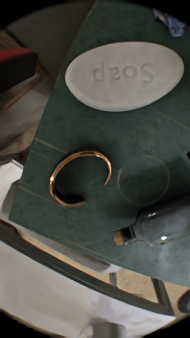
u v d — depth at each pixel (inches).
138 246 7.00
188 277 7.45
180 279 7.49
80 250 7.16
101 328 17.82
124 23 4.85
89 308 17.70
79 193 6.46
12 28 10.16
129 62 4.34
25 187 6.49
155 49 4.08
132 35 4.96
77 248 7.14
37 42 13.88
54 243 33.61
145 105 5.14
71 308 17.85
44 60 17.46
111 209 6.59
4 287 17.54
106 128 5.80
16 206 6.73
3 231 16.89
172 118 5.62
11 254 15.96
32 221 6.88
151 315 17.92
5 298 18.22
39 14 10.38
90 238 6.98
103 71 4.45
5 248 15.80
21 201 6.66
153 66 4.23
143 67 4.34
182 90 5.36
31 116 31.49
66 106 5.66
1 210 32.17
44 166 6.24
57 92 5.54
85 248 7.12
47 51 16.20
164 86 4.29
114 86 4.52
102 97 4.57
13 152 39.04
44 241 33.60
